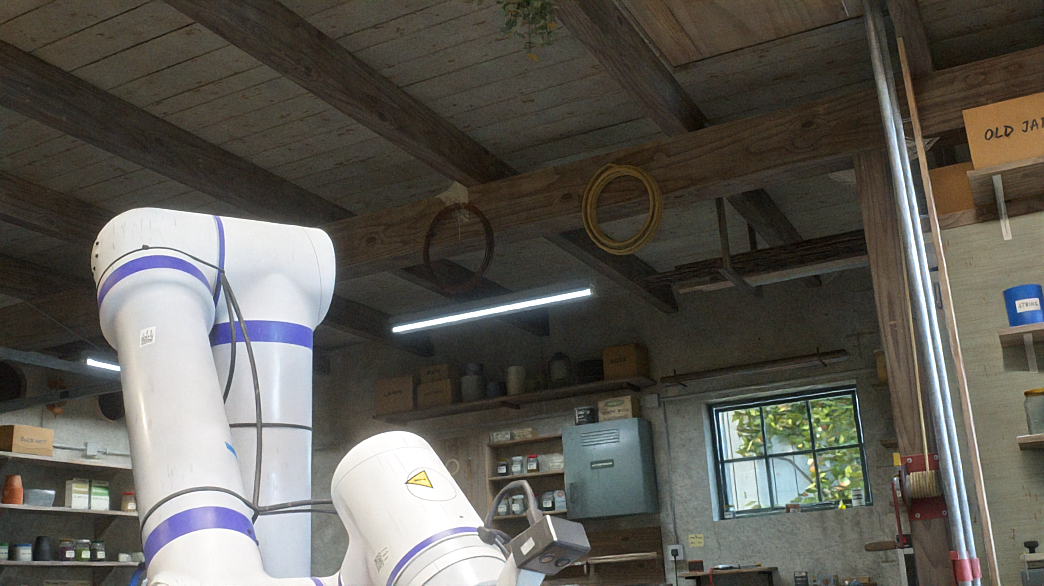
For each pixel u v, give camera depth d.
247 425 1.230
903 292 3.357
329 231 4.483
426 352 6.972
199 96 3.703
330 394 7.373
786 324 6.017
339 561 7.028
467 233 4.159
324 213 4.681
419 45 3.464
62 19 3.163
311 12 3.227
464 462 6.727
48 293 5.334
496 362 6.825
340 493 0.884
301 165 4.345
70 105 3.452
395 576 0.803
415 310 6.606
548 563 0.769
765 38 3.608
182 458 0.950
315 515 7.200
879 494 5.577
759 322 6.092
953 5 3.408
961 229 3.357
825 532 5.659
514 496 6.427
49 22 3.173
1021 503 3.099
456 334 7.012
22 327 5.267
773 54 3.669
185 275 1.168
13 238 4.939
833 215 5.350
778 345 6.010
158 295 1.141
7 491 6.004
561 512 6.222
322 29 3.329
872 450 5.645
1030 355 3.146
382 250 4.331
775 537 5.774
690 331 6.272
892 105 3.050
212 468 0.950
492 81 3.740
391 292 6.198
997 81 3.359
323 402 7.385
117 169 4.260
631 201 3.866
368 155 4.292
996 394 3.200
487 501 6.460
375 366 7.252
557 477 6.448
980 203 3.321
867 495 5.750
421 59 3.558
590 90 3.856
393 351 7.212
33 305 5.131
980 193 3.231
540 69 3.677
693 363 6.218
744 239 5.642
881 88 2.727
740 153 3.710
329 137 4.103
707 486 6.012
